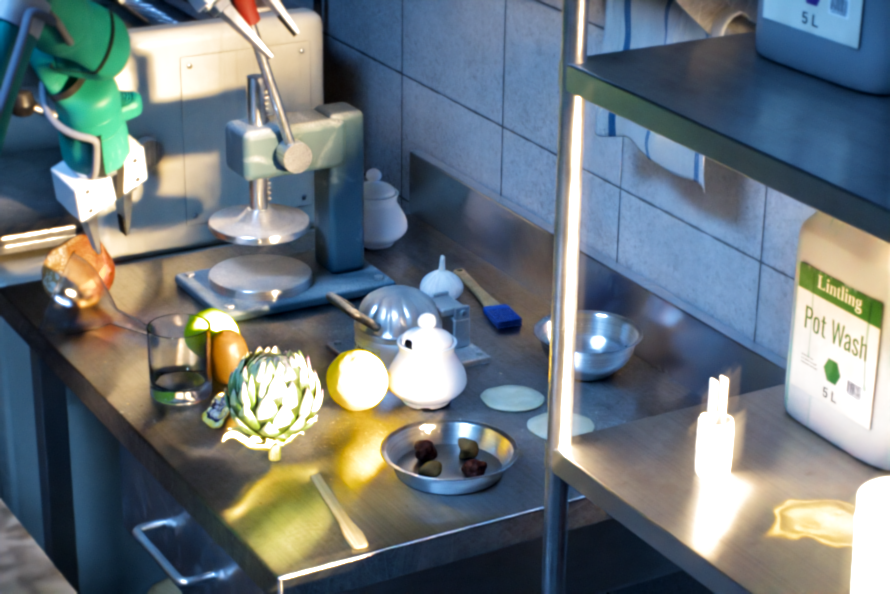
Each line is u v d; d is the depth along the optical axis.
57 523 3.009
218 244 3.179
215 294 2.835
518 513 2.306
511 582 2.415
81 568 3.256
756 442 2.115
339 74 3.370
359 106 3.329
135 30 2.999
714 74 1.905
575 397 2.588
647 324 2.668
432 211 3.124
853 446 2.081
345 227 2.884
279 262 2.911
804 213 2.383
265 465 2.402
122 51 2.140
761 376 2.473
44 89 2.215
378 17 3.211
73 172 2.290
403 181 3.245
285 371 2.337
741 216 2.490
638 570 2.514
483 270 2.979
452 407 2.555
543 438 2.476
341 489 2.350
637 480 2.033
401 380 2.522
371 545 2.233
